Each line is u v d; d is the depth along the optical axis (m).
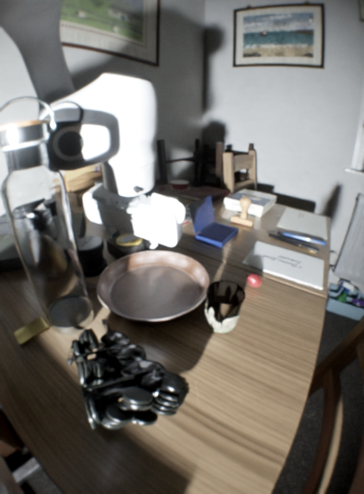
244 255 0.464
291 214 0.700
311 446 0.599
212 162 1.231
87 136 0.238
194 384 0.220
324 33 0.776
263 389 0.210
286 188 1.351
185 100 1.251
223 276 0.398
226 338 0.277
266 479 0.126
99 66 0.731
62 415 0.176
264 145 1.316
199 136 1.505
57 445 0.147
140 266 0.412
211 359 0.249
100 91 0.228
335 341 1.057
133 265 0.408
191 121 1.372
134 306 0.320
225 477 0.132
